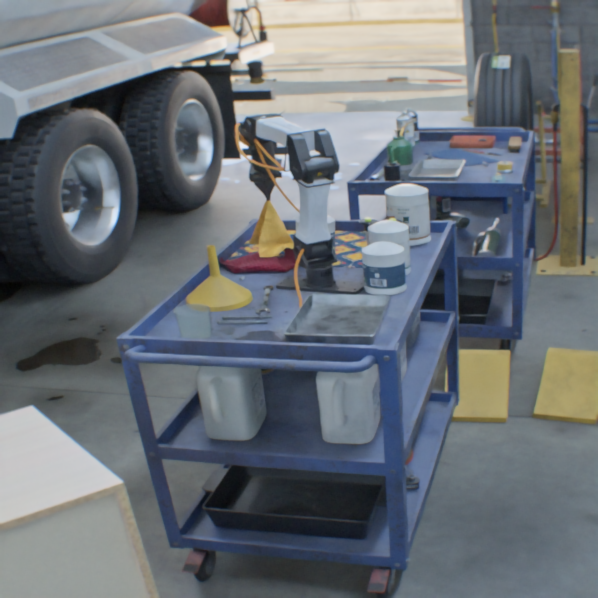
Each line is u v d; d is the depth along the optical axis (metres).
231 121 6.336
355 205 3.246
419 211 2.510
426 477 2.464
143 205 5.864
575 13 7.725
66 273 4.354
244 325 2.100
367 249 2.192
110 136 4.633
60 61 4.304
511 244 3.492
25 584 1.514
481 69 5.108
